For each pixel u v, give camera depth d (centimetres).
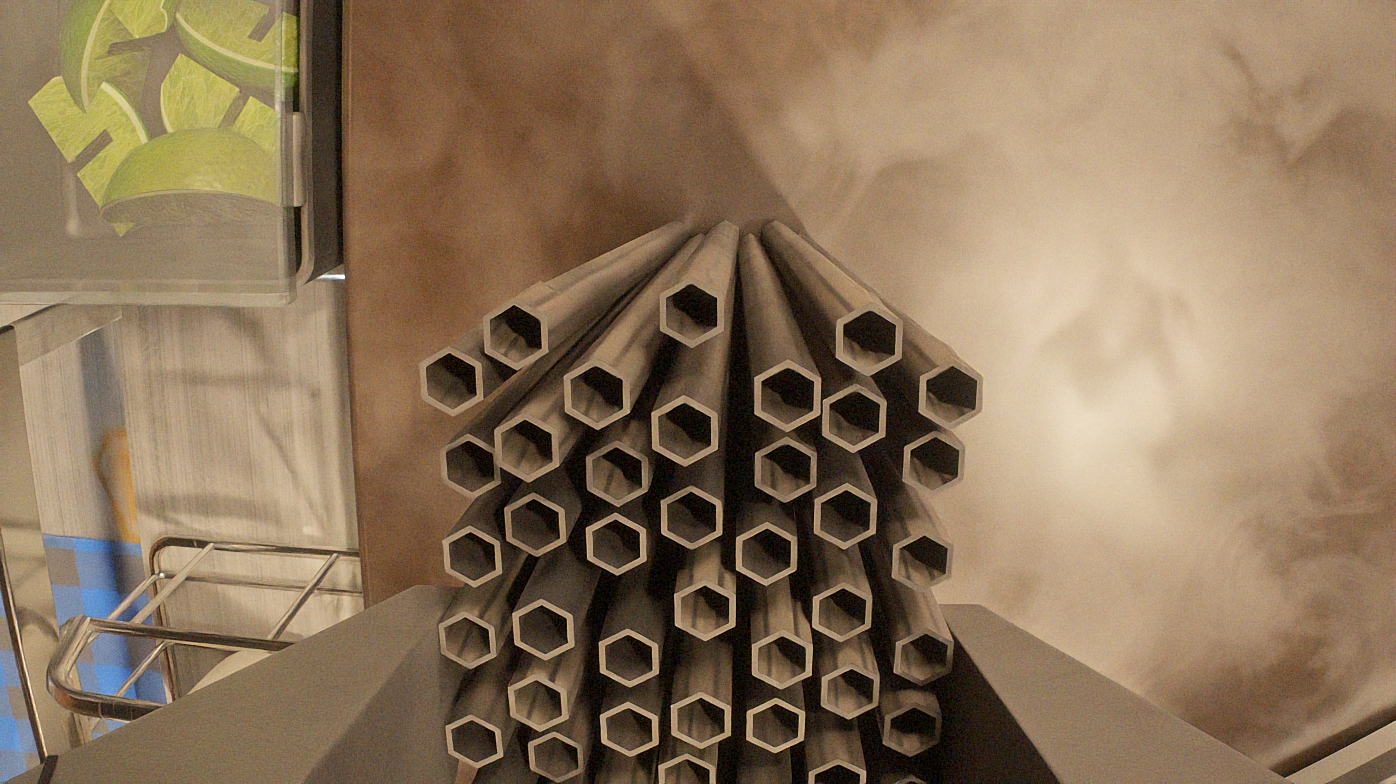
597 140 22.9
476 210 23.4
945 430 10.2
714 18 22.1
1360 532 24.5
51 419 57.2
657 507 11.6
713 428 9.6
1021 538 24.9
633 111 22.7
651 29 22.2
